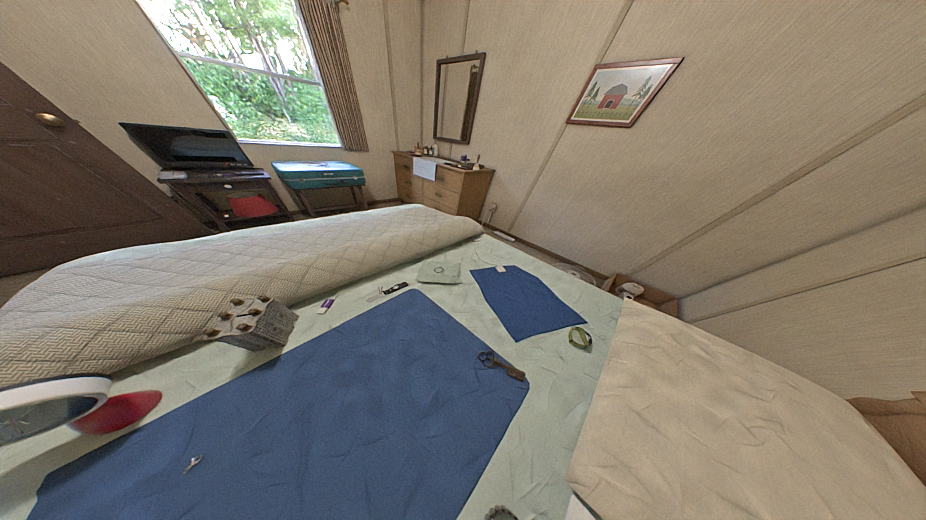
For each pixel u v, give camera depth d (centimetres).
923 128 64.6
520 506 29.0
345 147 188.0
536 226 187.3
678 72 91.1
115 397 30.7
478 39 141.2
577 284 75.9
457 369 44.8
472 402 39.5
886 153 70.1
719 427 31.3
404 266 75.5
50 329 33.3
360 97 171.5
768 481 26.4
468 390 41.3
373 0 138.5
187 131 119.0
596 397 37.6
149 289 49.5
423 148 218.3
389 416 36.1
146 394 33.3
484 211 225.6
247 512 25.8
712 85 86.8
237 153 138.3
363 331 50.0
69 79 94.8
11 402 21.8
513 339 53.3
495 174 189.6
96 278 50.0
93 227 113.0
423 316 56.2
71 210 104.7
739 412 33.5
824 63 69.7
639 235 133.8
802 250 92.3
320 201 211.0
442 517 27.3
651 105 101.6
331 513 26.5
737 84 82.8
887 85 65.0
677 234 120.1
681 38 86.3
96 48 93.9
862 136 71.2
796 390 38.9
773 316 78.7
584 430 33.1
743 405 34.6
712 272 117.8
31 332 32.7
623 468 27.8
